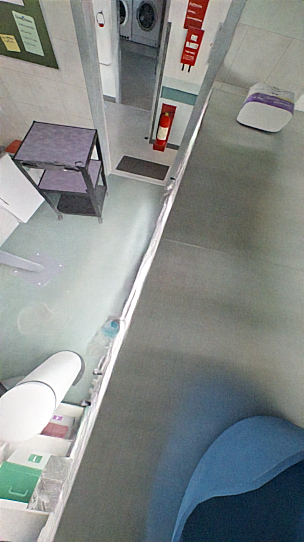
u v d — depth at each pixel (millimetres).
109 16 2460
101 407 376
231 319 490
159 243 563
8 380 1109
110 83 3261
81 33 1246
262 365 451
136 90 3886
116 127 3251
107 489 328
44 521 738
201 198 668
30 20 1233
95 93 1611
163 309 478
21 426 971
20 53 1430
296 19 1012
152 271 520
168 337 450
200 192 680
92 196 1757
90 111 1787
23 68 1537
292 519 337
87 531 305
